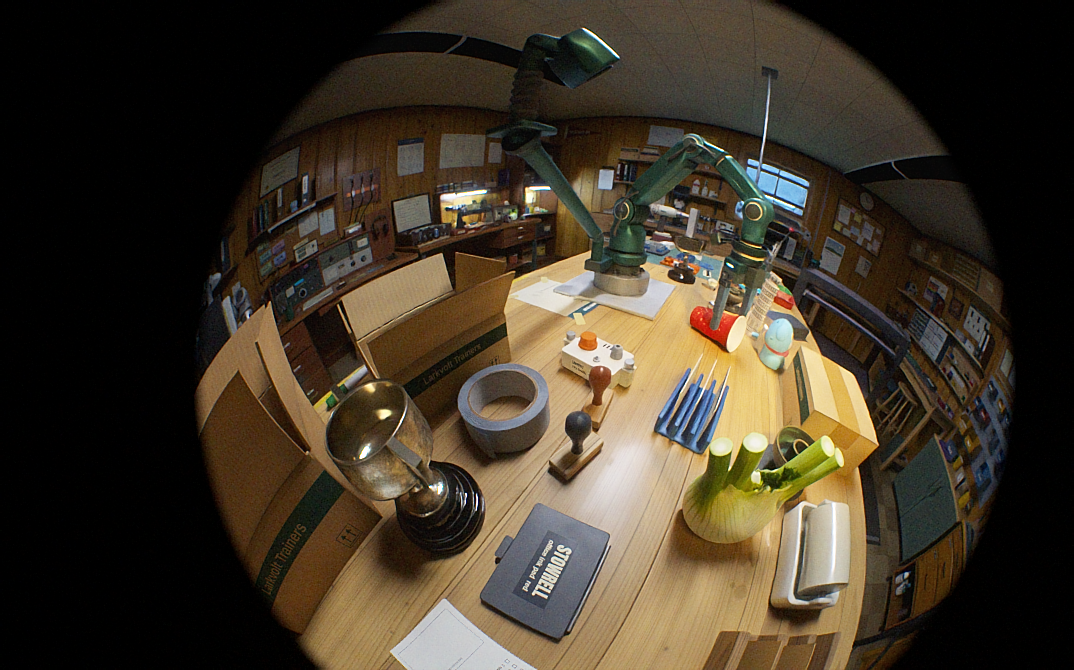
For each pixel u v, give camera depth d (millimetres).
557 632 130
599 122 2254
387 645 68
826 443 142
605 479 266
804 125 891
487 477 248
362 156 871
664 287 709
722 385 321
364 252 1289
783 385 423
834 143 862
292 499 71
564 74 148
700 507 189
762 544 207
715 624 143
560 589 161
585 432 235
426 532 165
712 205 2421
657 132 2109
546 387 301
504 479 250
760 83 626
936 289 869
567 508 236
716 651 113
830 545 140
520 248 3033
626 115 2064
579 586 165
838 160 1107
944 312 774
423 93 765
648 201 498
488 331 331
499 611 144
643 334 507
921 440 986
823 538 152
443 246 1743
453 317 250
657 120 2001
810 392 291
